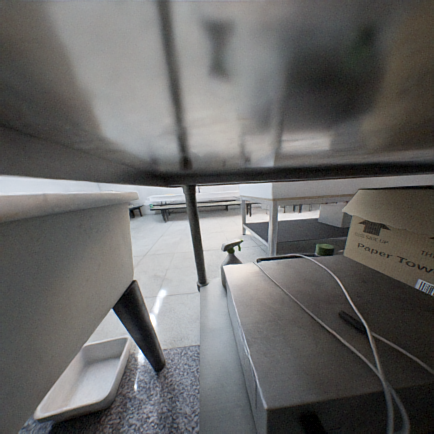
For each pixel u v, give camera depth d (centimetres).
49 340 18.3
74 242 21.9
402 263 49.1
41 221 17.3
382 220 47.3
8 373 14.4
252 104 7.4
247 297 30.4
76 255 22.2
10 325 14.5
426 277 44.0
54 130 9.0
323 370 17.9
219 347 36.1
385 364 18.1
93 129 9.2
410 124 11.2
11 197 13.5
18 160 8.7
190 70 5.1
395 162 35.5
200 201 379.2
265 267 41.3
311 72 5.5
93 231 25.7
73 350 21.7
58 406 41.3
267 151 17.4
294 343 21.1
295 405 15.2
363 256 61.2
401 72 5.7
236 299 30.0
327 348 20.2
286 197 96.6
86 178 13.7
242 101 7.1
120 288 34.4
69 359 21.1
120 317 39.6
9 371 14.4
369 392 15.8
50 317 18.4
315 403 15.9
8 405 14.4
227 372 31.1
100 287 27.5
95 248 26.2
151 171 28.4
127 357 52.9
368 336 21.5
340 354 19.4
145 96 6.3
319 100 7.3
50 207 16.8
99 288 27.3
